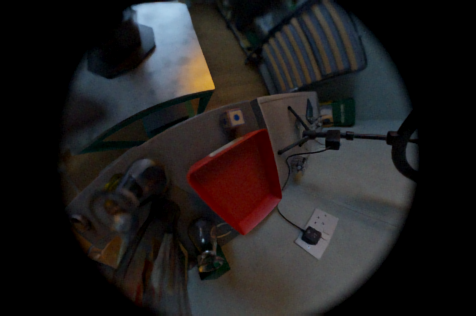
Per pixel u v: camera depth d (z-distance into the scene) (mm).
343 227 119
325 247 108
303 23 243
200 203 168
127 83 96
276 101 244
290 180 356
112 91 80
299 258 122
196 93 196
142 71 108
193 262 148
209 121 158
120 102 98
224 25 671
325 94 665
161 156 123
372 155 194
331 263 71
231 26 650
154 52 106
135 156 99
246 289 93
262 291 81
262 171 243
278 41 501
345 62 244
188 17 102
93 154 295
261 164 235
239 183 208
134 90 111
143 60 99
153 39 85
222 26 665
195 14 429
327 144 167
